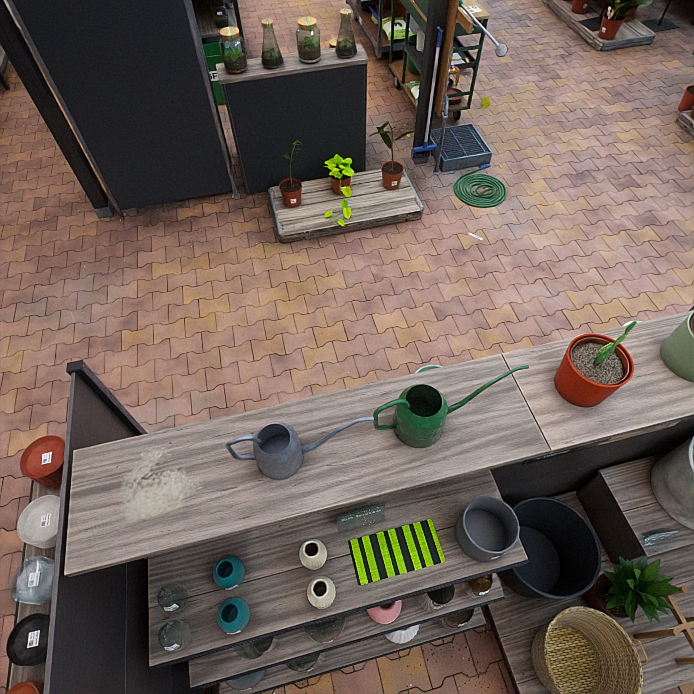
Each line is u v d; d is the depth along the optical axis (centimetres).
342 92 332.1
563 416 124.2
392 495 154.4
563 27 531.5
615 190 376.2
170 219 366.4
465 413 125.2
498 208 366.8
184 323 310.4
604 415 124.2
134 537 109.3
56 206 377.2
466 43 514.8
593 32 505.7
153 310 316.8
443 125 358.5
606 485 202.6
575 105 444.2
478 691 199.9
